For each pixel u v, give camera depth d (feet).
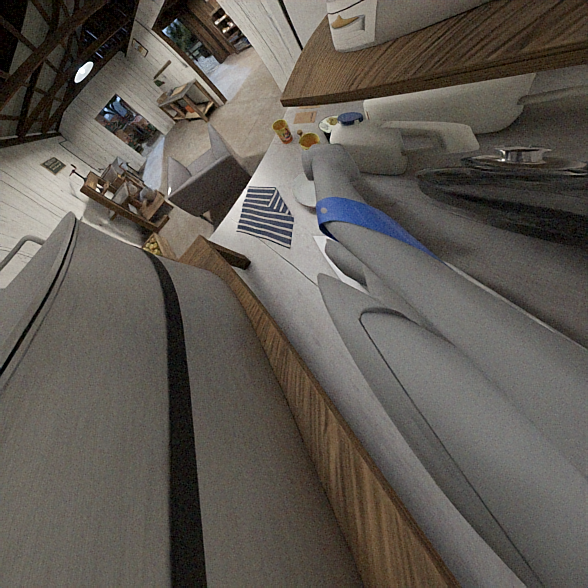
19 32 4.943
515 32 0.399
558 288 0.924
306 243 1.326
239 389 0.470
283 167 2.136
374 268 0.354
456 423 0.301
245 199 2.353
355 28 0.540
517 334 0.296
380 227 0.378
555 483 0.281
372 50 0.545
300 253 1.314
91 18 12.582
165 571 0.291
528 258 0.964
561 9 0.395
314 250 1.258
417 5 0.475
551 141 1.130
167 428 0.329
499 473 0.290
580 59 0.369
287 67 4.904
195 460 0.341
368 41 0.545
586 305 0.902
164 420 0.329
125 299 0.403
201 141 9.803
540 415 0.282
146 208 8.130
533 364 0.288
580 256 0.946
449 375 0.313
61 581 0.243
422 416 0.311
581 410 0.277
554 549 0.280
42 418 0.250
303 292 1.175
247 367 0.530
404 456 0.913
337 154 0.639
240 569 0.348
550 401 0.282
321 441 0.547
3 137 5.711
